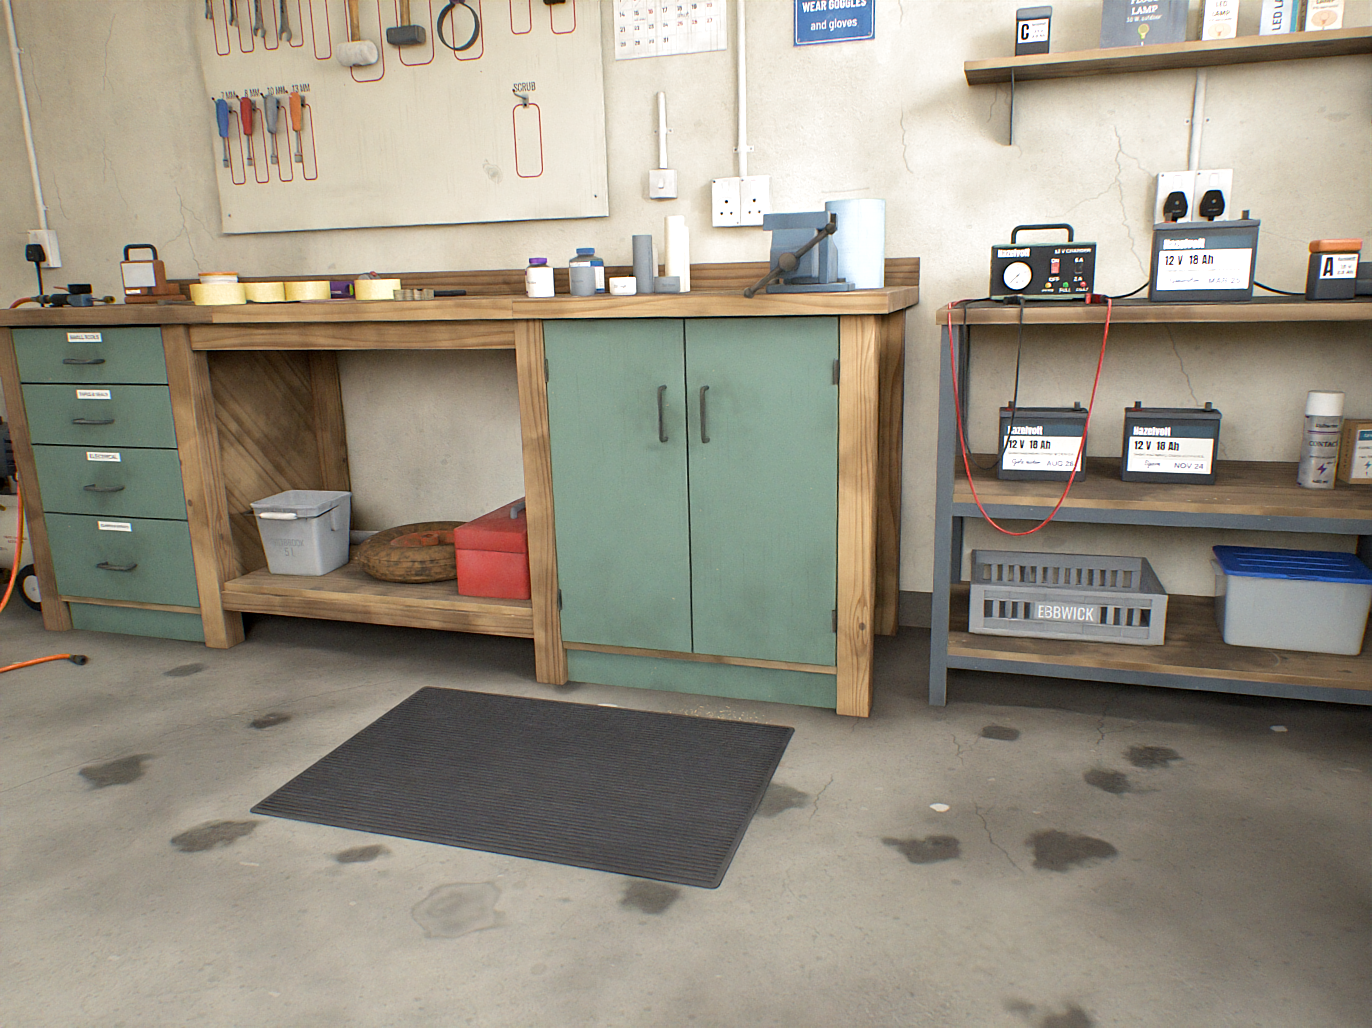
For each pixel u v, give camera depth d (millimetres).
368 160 2879
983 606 2235
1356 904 1510
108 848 1751
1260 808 1781
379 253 2973
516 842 1727
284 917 1547
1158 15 2129
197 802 1900
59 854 1737
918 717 2179
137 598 2754
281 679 2483
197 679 2497
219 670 2552
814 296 1973
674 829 1754
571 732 2140
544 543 2328
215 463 2626
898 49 2421
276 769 2021
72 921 1551
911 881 1596
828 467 2082
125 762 2069
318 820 1817
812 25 2464
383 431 3109
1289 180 2239
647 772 1961
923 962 1409
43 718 2293
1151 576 2257
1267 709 2172
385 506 3169
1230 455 2401
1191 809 1784
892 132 2467
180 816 1851
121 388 2606
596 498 2261
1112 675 2102
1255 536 2424
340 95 2859
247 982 1405
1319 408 2034
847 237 2334
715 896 1571
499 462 3009
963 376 2028
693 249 2684
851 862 1651
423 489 3112
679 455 2177
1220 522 1972
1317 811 1766
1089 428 2483
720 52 2549
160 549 2689
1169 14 2121
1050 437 2194
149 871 1679
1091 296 2058
